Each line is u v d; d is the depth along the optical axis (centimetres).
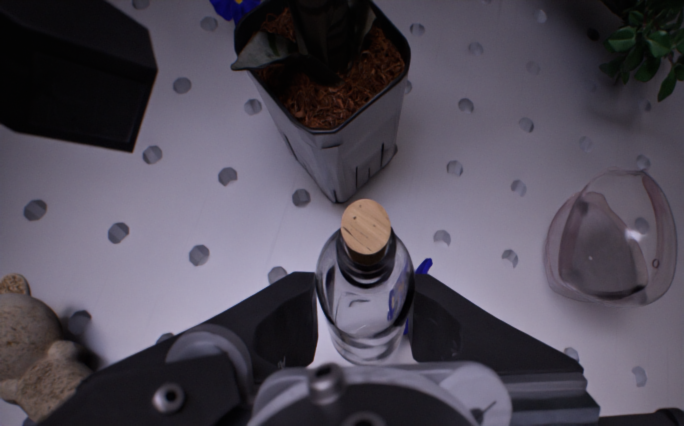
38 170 24.2
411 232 26.7
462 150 29.0
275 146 26.9
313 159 22.1
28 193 23.7
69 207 23.9
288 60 18.9
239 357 8.3
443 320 14.0
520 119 30.4
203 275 24.0
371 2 21.9
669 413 10.7
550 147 30.2
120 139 9.1
